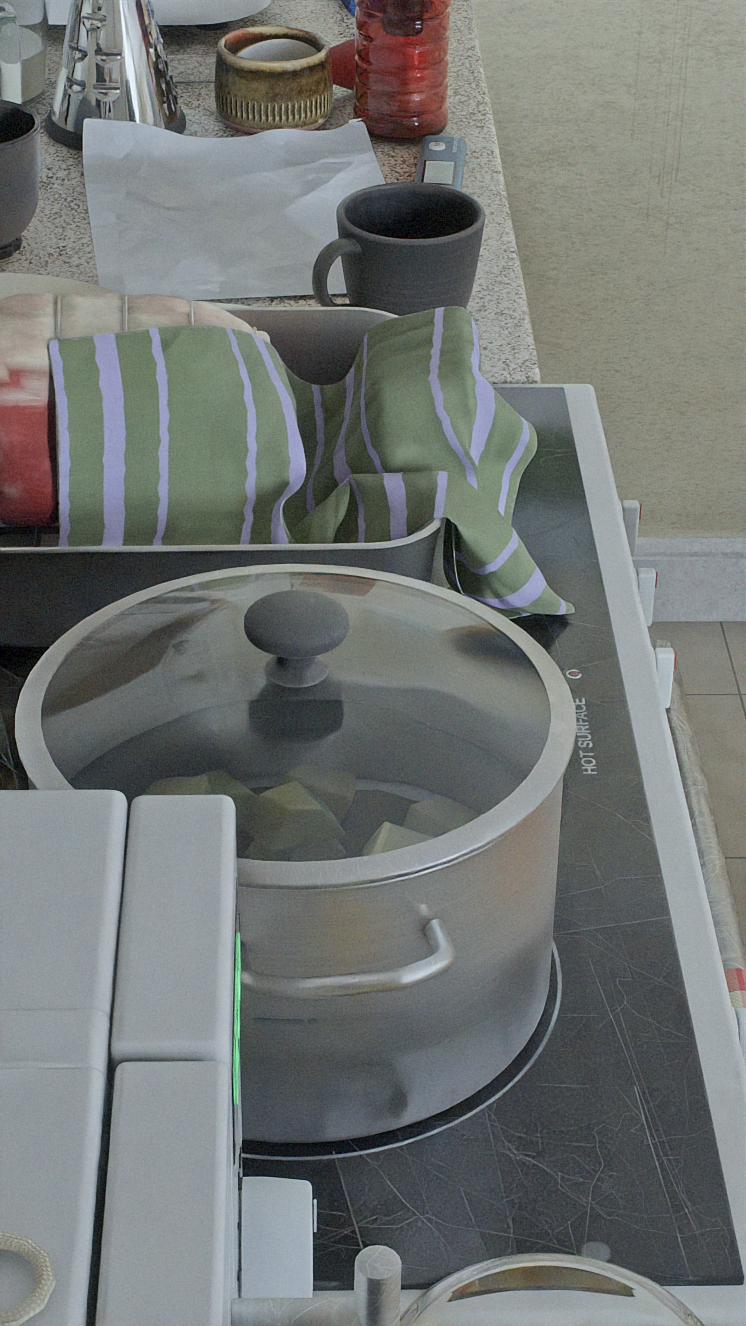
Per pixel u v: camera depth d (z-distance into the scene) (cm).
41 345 130.9
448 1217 98.0
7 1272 58.0
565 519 142.8
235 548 126.1
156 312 134.6
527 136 271.5
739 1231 98.2
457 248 157.6
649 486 296.0
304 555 126.9
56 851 71.0
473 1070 102.3
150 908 69.3
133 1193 60.4
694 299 282.8
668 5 264.0
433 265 157.5
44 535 140.0
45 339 131.3
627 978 110.0
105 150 186.8
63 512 133.5
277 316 148.9
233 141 189.7
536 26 264.8
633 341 285.5
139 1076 63.7
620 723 126.1
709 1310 95.0
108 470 132.4
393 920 95.3
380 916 95.0
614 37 265.7
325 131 190.9
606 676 129.6
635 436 292.3
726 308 283.6
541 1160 100.7
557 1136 101.8
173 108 189.9
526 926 101.3
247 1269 74.5
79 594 127.8
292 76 188.2
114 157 186.5
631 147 272.6
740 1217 98.8
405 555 127.8
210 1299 57.7
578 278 281.0
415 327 137.6
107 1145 63.5
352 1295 95.2
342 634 99.2
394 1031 98.5
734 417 291.3
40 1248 58.1
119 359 130.8
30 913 68.7
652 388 288.9
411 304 159.1
